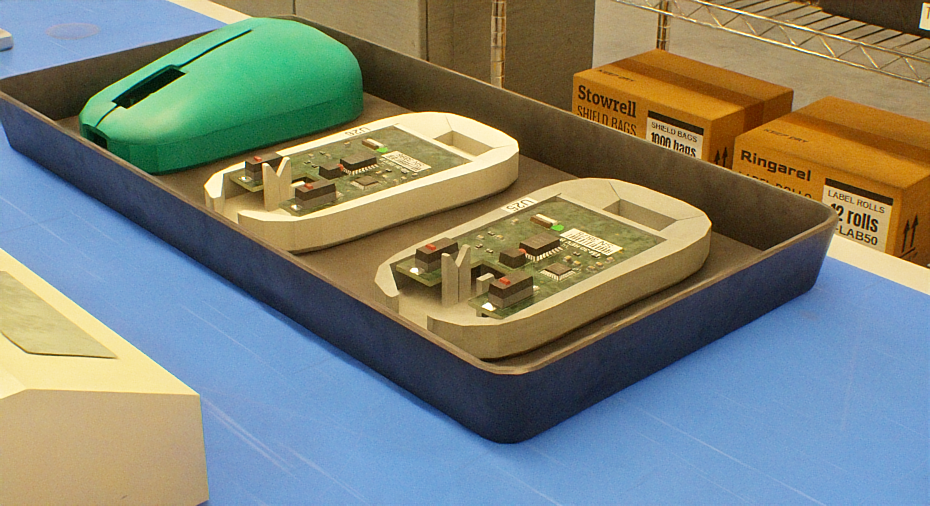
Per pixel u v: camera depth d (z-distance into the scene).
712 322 0.389
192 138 0.500
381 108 0.565
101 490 0.301
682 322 0.377
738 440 0.351
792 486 0.333
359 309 0.371
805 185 1.977
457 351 0.343
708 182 0.455
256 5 2.750
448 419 0.360
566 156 0.502
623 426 0.357
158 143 0.494
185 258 0.447
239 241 0.411
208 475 0.337
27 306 0.333
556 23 2.609
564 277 0.400
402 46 2.429
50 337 0.315
